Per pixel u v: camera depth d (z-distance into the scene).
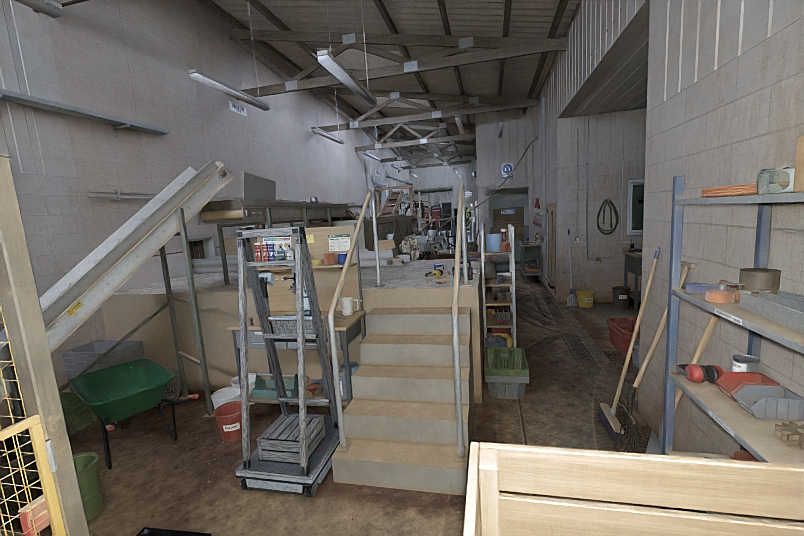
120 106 4.696
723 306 1.419
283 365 3.966
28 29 3.770
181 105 5.638
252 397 3.539
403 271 4.596
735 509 0.817
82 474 2.371
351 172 12.597
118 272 3.117
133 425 3.571
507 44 5.758
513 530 0.941
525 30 5.750
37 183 3.806
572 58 5.263
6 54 3.590
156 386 3.037
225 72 6.618
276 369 2.908
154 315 3.826
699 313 2.230
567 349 4.728
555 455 0.887
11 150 3.612
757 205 1.722
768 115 1.638
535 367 4.263
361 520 2.271
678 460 0.830
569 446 2.833
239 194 6.892
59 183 4.002
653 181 2.796
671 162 2.514
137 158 4.903
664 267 2.661
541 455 0.894
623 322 4.812
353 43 6.266
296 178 8.963
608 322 4.785
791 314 1.143
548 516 0.915
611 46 3.628
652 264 2.748
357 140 13.278
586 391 3.642
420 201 12.940
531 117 10.025
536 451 0.896
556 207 6.825
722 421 1.392
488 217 10.680
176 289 4.388
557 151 6.584
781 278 1.593
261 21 6.514
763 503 0.803
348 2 5.566
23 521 0.916
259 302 2.732
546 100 7.579
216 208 3.912
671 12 2.468
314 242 3.615
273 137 8.048
